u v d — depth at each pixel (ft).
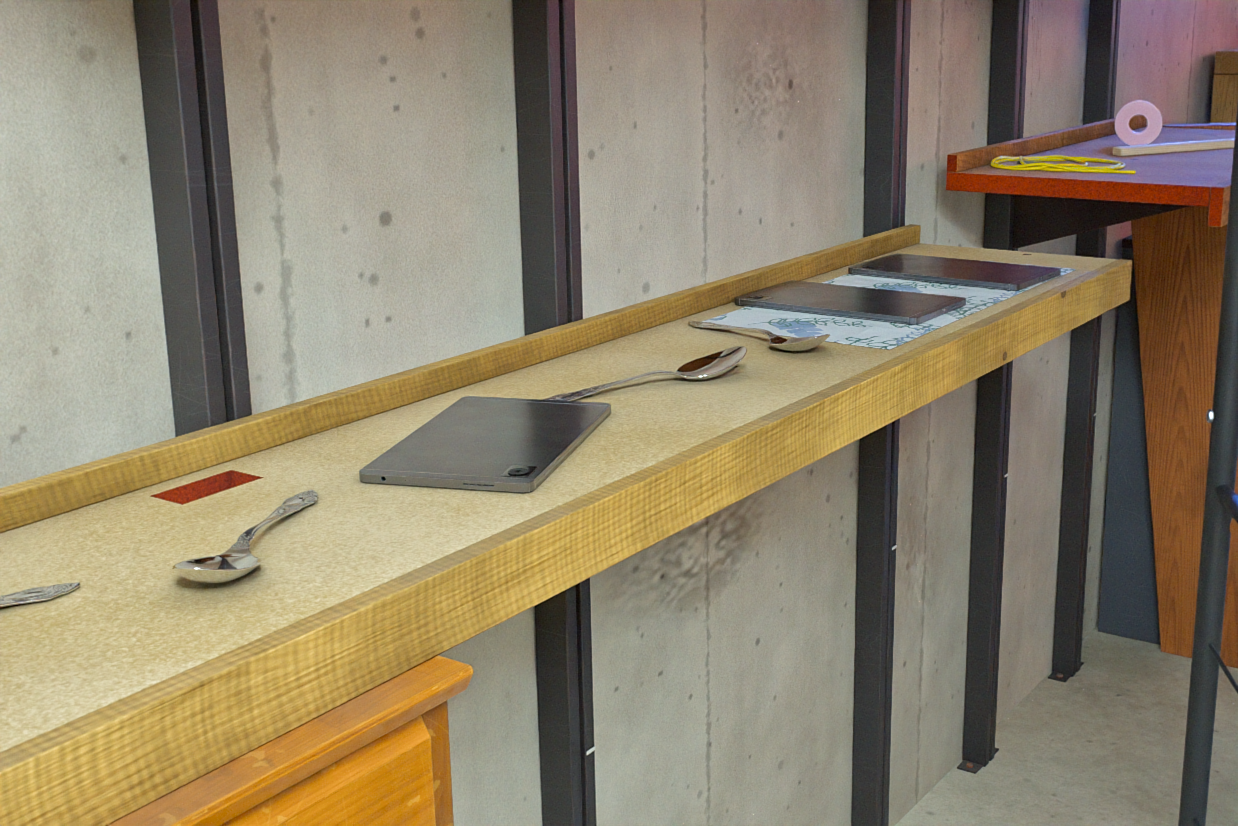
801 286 5.479
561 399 4.056
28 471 3.380
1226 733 8.606
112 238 3.478
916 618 7.594
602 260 5.033
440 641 2.885
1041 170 6.806
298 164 3.903
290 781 2.507
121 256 3.504
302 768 2.514
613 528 3.310
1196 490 9.285
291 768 2.490
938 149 7.072
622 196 5.078
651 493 3.415
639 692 5.574
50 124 3.311
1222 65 10.288
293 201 3.906
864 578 6.906
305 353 4.009
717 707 6.063
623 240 5.116
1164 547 9.496
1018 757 8.381
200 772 2.441
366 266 4.149
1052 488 9.010
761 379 4.267
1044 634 9.245
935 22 6.865
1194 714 5.613
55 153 3.330
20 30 3.224
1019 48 7.330
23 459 3.365
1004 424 7.858
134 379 3.578
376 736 2.669
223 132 3.514
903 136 6.423
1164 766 8.253
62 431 3.437
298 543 3.030
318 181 3.966
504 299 4.647
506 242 4.619
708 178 5.495
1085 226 7.370
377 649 2.744
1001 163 7.108
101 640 2.581
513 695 4.950
